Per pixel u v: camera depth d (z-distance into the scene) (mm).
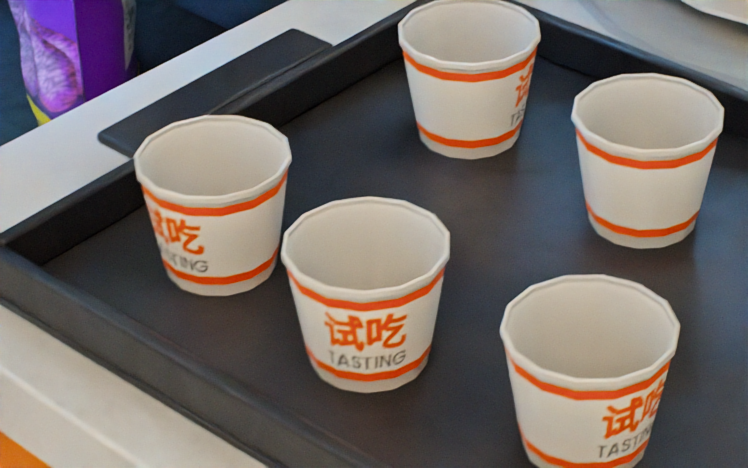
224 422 586
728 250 658
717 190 688
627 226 655
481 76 684
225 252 633
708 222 672
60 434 613
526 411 561
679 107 670
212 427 593
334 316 583
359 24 801
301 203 689
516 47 716
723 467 569
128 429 598
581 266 653
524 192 690
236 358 619
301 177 702
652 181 640
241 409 577
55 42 916
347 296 575
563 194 688
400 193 692
